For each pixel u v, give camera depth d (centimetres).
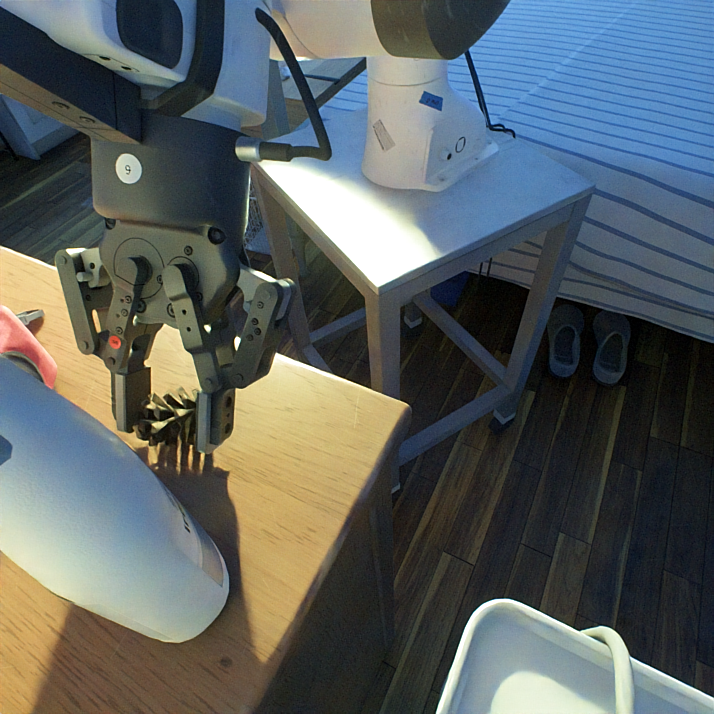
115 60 17.2
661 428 124.3
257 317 24.0
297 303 110.6
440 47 24.8
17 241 193.9
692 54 127.8
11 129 226.7
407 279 62.0
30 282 40.3
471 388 135.7
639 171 97.1
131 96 19.6
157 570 17.1
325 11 25.2
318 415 30.3
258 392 31.7
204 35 18.6
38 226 199.6
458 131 70.7
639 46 133.2
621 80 120.8
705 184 92.8
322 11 25.3
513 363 104.3
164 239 24.5
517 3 169.3
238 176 23.6
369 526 37.4
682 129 104.2
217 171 22.4
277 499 27.0
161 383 32.7
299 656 31.0
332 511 26.3
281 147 22.5
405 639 98.1
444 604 101.7
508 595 102.0
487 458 122.0
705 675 91.3
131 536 15.8
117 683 21.9
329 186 74.7
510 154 77.3
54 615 23.9
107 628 23.4
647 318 112.2
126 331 26.0
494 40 149.2
